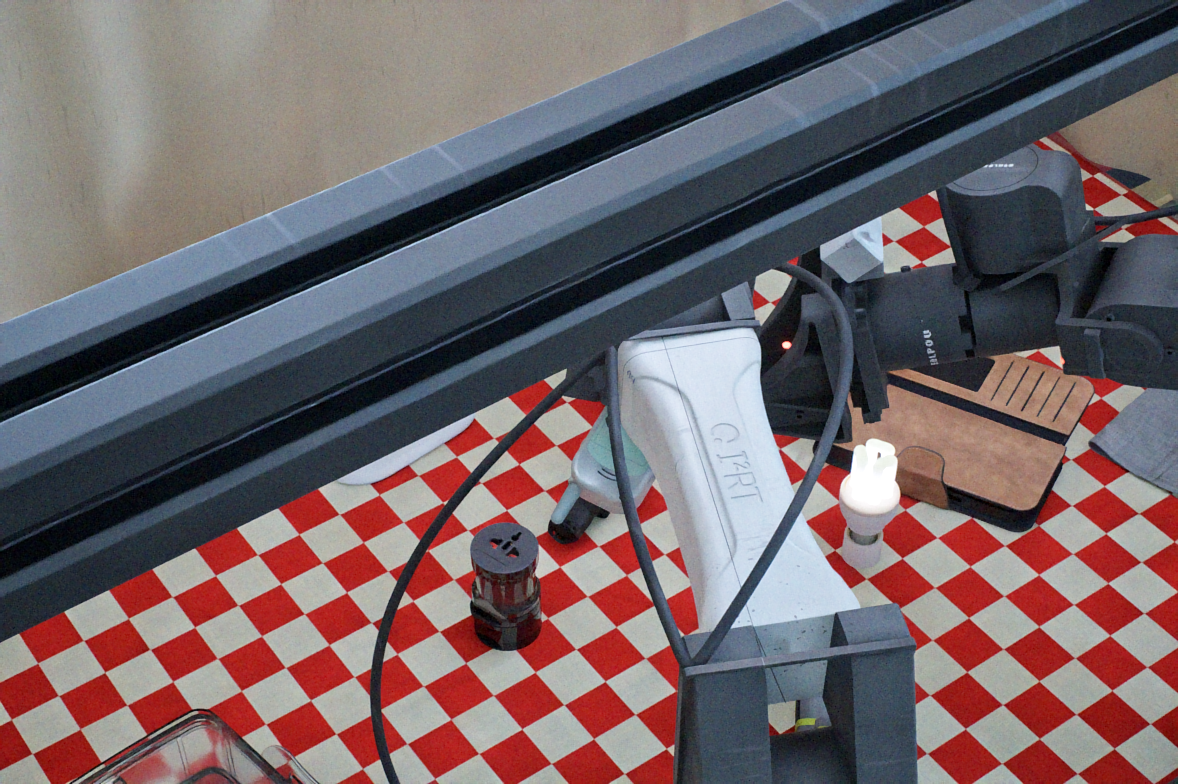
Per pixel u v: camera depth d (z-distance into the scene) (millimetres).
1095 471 1532
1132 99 1764
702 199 296
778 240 314
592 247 287
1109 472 1531
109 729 1357
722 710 752
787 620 769
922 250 1733
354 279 273
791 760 790
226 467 272
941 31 318
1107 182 1803
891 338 1085
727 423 848
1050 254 1037
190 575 1460
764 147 298
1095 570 1457
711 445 838
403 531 1491
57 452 249
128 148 1398
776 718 1360
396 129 1530
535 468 1539
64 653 1406
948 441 1523
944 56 313
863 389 1127
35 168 1369
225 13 1364
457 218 293
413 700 1373
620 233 289
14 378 261
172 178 1447
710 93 312
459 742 1347
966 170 335
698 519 814
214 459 273
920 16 333
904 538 1482
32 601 261
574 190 287
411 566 921
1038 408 1578
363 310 268
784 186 318
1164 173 1789
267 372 262
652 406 866
